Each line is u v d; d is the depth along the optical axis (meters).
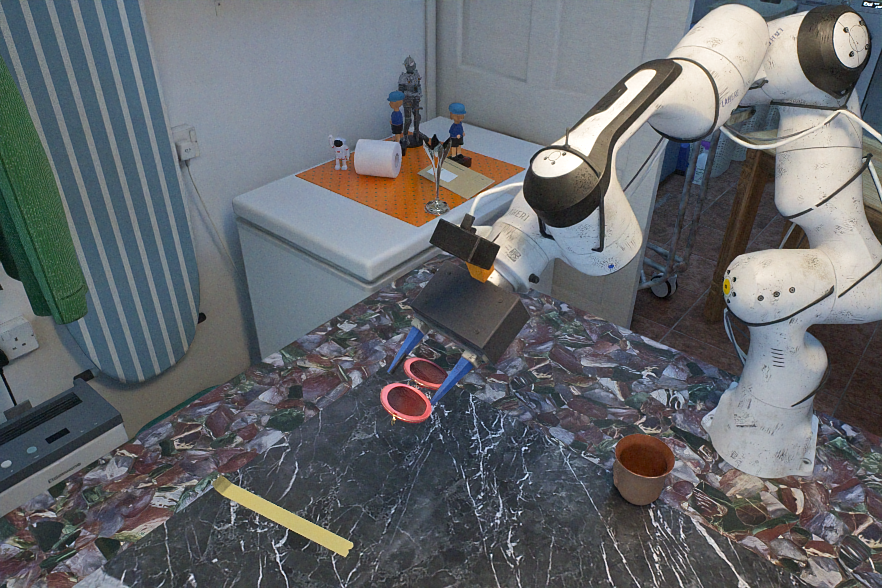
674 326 2.811
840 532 1.022
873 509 1.058
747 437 1.099
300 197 1.890
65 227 1.107
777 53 0.875
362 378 1.309
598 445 1.167
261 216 1.820
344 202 1.865
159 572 0.955
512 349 1.387
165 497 1.068
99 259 1.705
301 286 1.838
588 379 1.311
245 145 2.021
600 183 0.712
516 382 1.302
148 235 1.787
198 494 1.073
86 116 1.550
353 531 1.014
